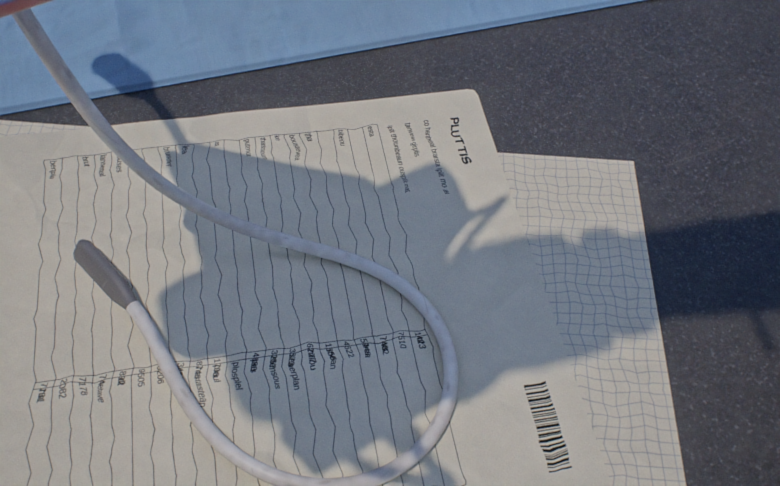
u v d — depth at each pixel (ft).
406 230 1.258
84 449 1.044
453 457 1.057
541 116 1.413
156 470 1.031
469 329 1.164
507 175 1.331
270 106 1.402
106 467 1.031
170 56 1.456
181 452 1.045
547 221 1.281
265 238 1.194
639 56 1.508
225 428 1.067
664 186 1.334
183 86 1.421
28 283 1.180
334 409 1.087
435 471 1.045
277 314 1.164
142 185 1.285
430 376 1.121
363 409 1.089
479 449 1.064
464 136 1.373
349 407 1.090
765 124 1.422
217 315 1.161
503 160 1.349
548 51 1.507
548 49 1.510
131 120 1.371
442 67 1.472
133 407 1.077
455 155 1.349
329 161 1.331
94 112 0.984
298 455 1.049
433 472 1.045
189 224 1.248
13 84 1.403
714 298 1.215
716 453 1.079
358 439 1.065
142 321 1.118
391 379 1.116
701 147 1.386
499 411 1.095
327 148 1.346
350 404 1.093
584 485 1.042
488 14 1.553
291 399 1.092
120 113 1.379
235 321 1.155
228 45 1.478
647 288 1.217
